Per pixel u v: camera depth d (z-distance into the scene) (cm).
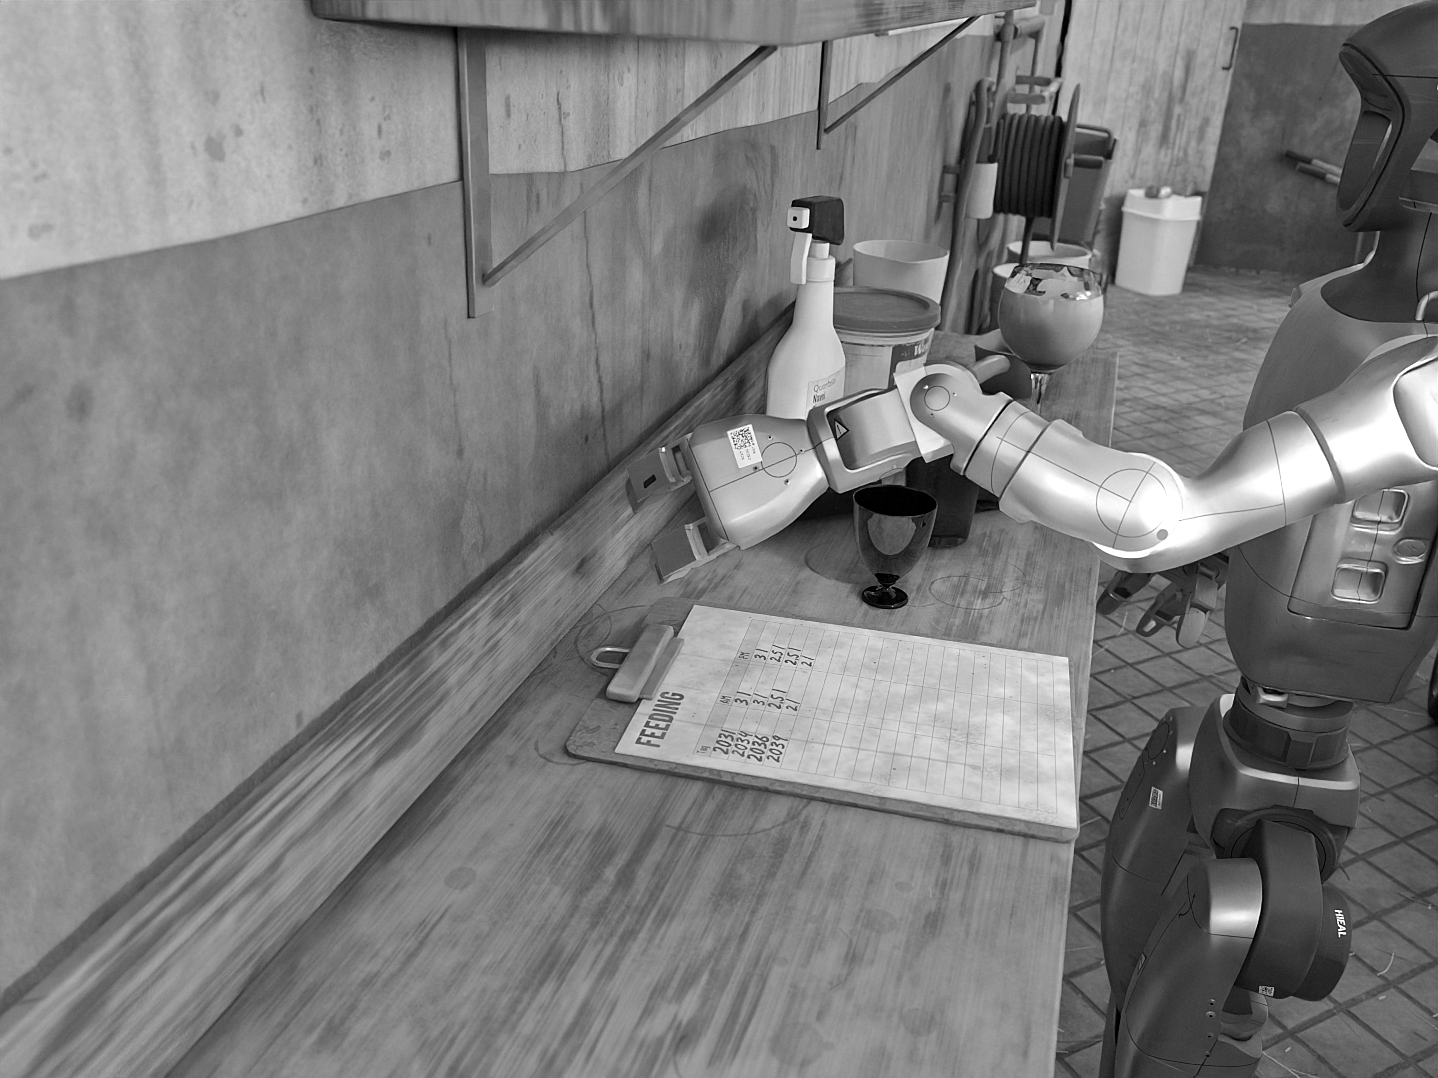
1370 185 82.5
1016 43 377.2
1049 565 109.0
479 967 62.8
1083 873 205.6
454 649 76.4
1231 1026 97.5
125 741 53.0
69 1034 49.4
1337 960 92.7
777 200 140.8
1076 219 341.7
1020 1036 60.2
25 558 46.3
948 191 281.2
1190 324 545.4
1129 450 394.0
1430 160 612.0
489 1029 59.2
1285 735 98.8
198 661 56.8
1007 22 313.1
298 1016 59.5
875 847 72.8
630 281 101.1
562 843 71.9
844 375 126.6
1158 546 78.5
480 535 82.3
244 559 58.8
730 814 75.1
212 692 58.1
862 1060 58.5
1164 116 598.5
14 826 47.9
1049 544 113.1
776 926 66.4
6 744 46.9
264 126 55.6
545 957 63.7
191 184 51.8
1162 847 118.0
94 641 50.4
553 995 61.4
